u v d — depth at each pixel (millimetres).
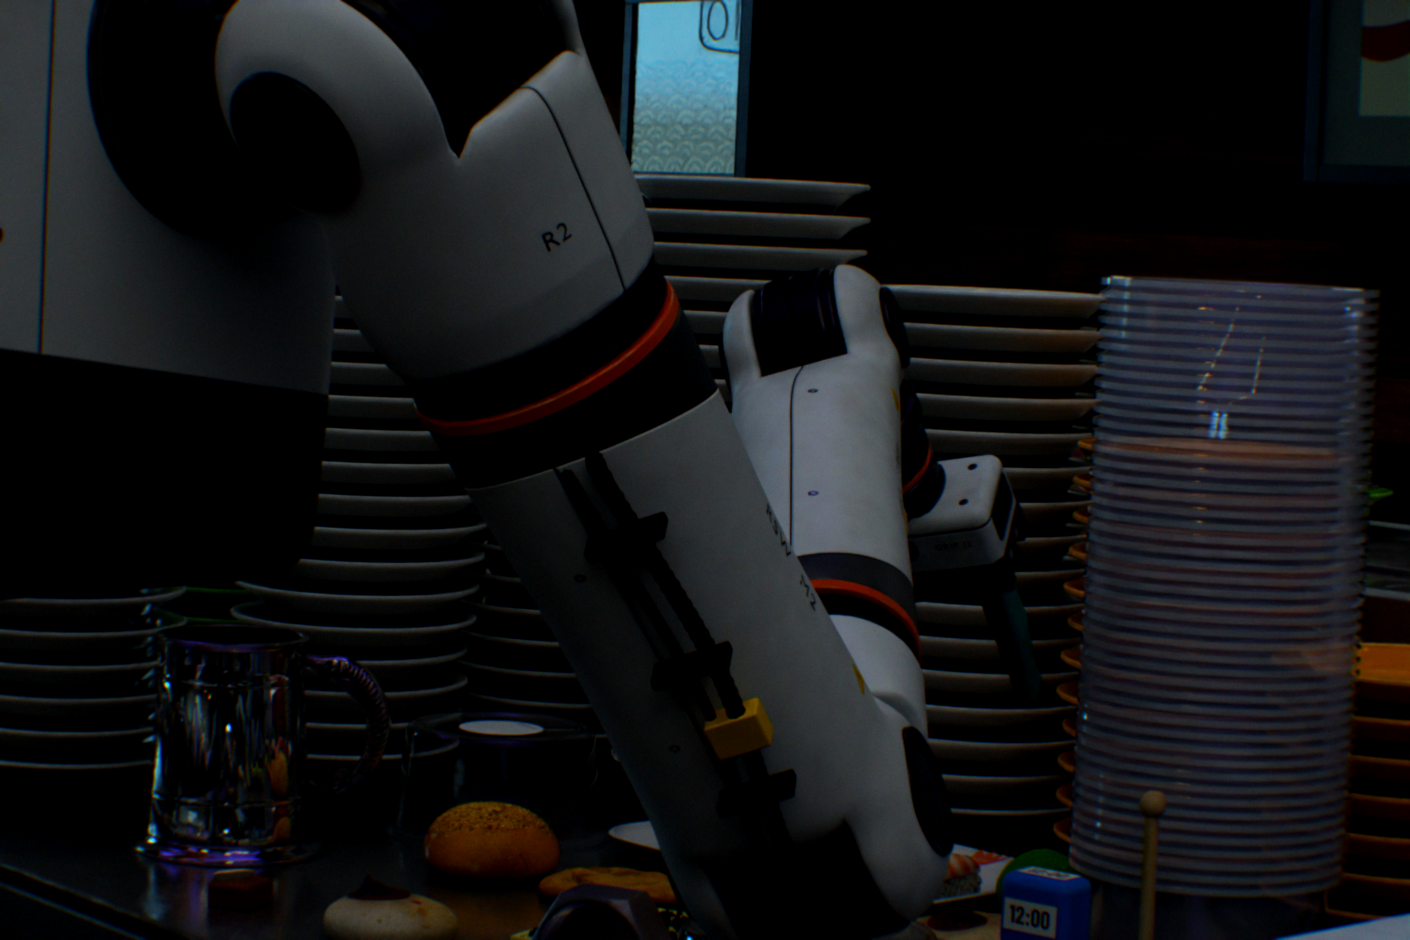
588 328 975
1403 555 1942
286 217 1026
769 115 5590
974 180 5218
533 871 1637
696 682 1020
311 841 1691
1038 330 1723
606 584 1013
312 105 924
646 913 1369
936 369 1735
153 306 1010
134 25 973
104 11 983
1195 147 4854
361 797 1863
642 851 1678
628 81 7680
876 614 1195
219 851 1650
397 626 1849
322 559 1844
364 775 1699
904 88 5338
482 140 935
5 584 981
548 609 1037
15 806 1779
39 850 1661
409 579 1842
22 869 1613
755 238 1801
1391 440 4584
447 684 1880
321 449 1079
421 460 1849
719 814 1040
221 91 955
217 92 967
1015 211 5150
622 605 1017
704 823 1066
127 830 1728
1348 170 4595
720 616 1026
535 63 958
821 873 1081
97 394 995
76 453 991
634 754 1063
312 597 1817
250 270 1041
